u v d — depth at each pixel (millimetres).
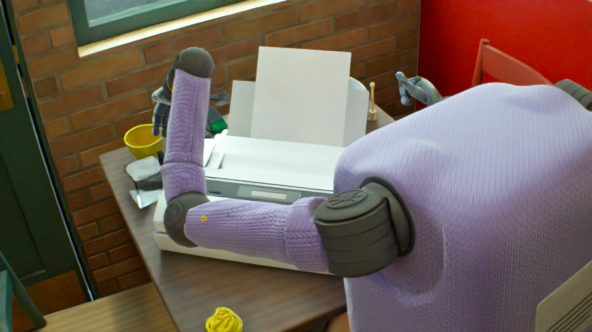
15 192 1816
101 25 1748
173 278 1301
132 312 1600
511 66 1796
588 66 1602
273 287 1273
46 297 2062
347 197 879
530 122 961
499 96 1057
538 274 834
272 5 1920
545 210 808
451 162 886
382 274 989
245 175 1383
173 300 1252
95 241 2036
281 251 916
